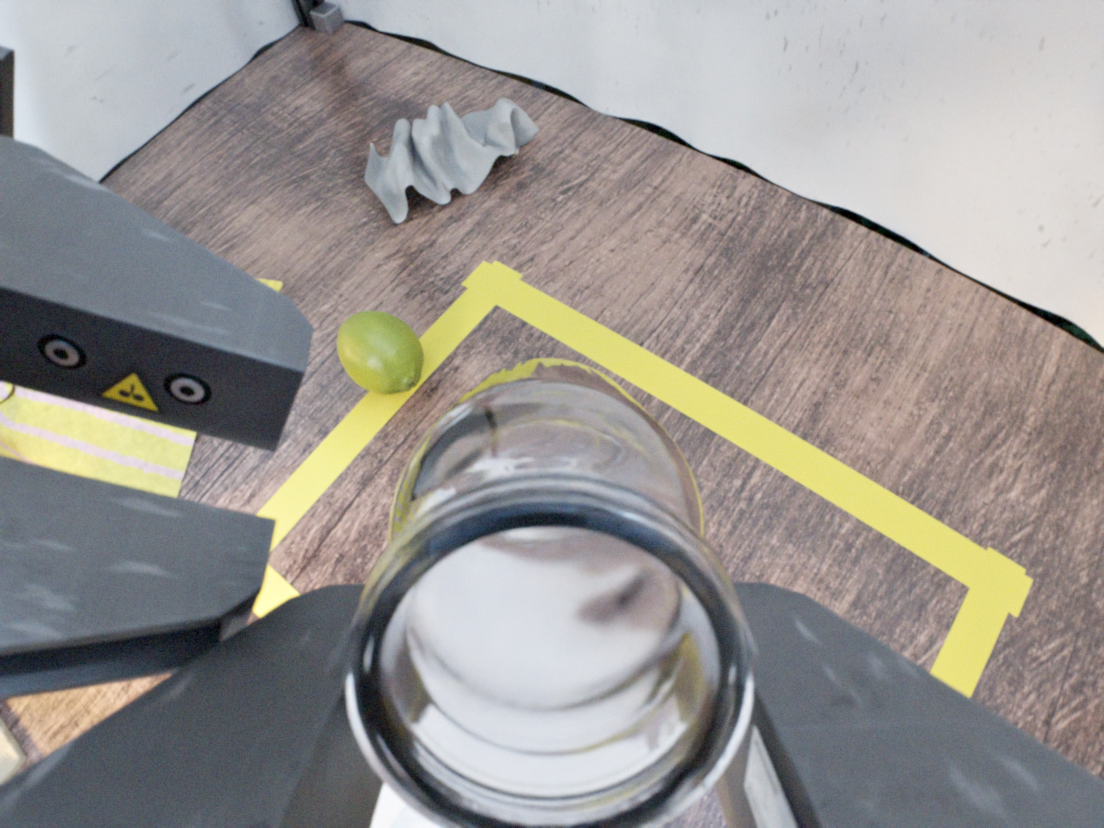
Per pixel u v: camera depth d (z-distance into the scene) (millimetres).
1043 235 454
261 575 85
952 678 391
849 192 553
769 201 580
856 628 88
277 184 652
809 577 431
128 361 101
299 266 597
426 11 700
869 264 539
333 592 101
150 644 92
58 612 70
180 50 693
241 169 671
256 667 80
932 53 413
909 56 427
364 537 473
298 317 112
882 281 531
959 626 404
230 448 517
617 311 540
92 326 95
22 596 69
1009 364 485
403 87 704
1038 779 57
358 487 491
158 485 498
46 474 77
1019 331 498
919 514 441
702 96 565
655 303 540
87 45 600
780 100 519
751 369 505
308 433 516
